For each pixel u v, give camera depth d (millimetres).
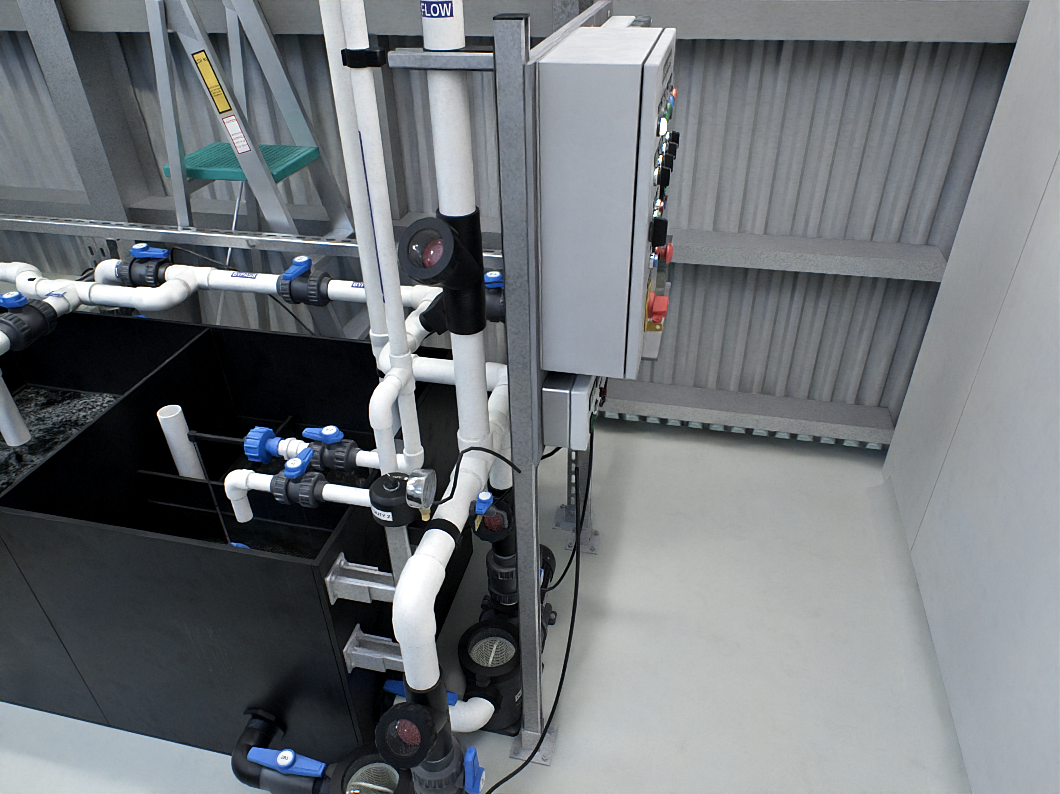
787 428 2820
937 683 2022
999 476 1796
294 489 1471
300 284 2199
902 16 2023
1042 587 1533
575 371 1282
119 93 2855
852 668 2117
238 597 1528
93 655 1809
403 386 1383
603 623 2267
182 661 1725
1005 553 1718
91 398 2482
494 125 2599
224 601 1548
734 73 2349
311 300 2206
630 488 2785
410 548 1369
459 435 1480
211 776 1893
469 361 1362
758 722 1984
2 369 2470
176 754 1945
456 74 1092
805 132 2377
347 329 2650
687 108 2433
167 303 2190
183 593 1567
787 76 2301
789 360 2828
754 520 2628
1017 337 1785
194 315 2576
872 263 2407
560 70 1018
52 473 1727
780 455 2930
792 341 2782
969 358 2074
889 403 2854
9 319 2008
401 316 1345
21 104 3013
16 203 3090
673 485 2794
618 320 1208
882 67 2236
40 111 3005
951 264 2311
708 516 2650
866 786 1836
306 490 1459
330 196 2610
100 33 2738
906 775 1857
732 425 2870
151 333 2302
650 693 2064
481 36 2445
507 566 1888
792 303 2704
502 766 1899
